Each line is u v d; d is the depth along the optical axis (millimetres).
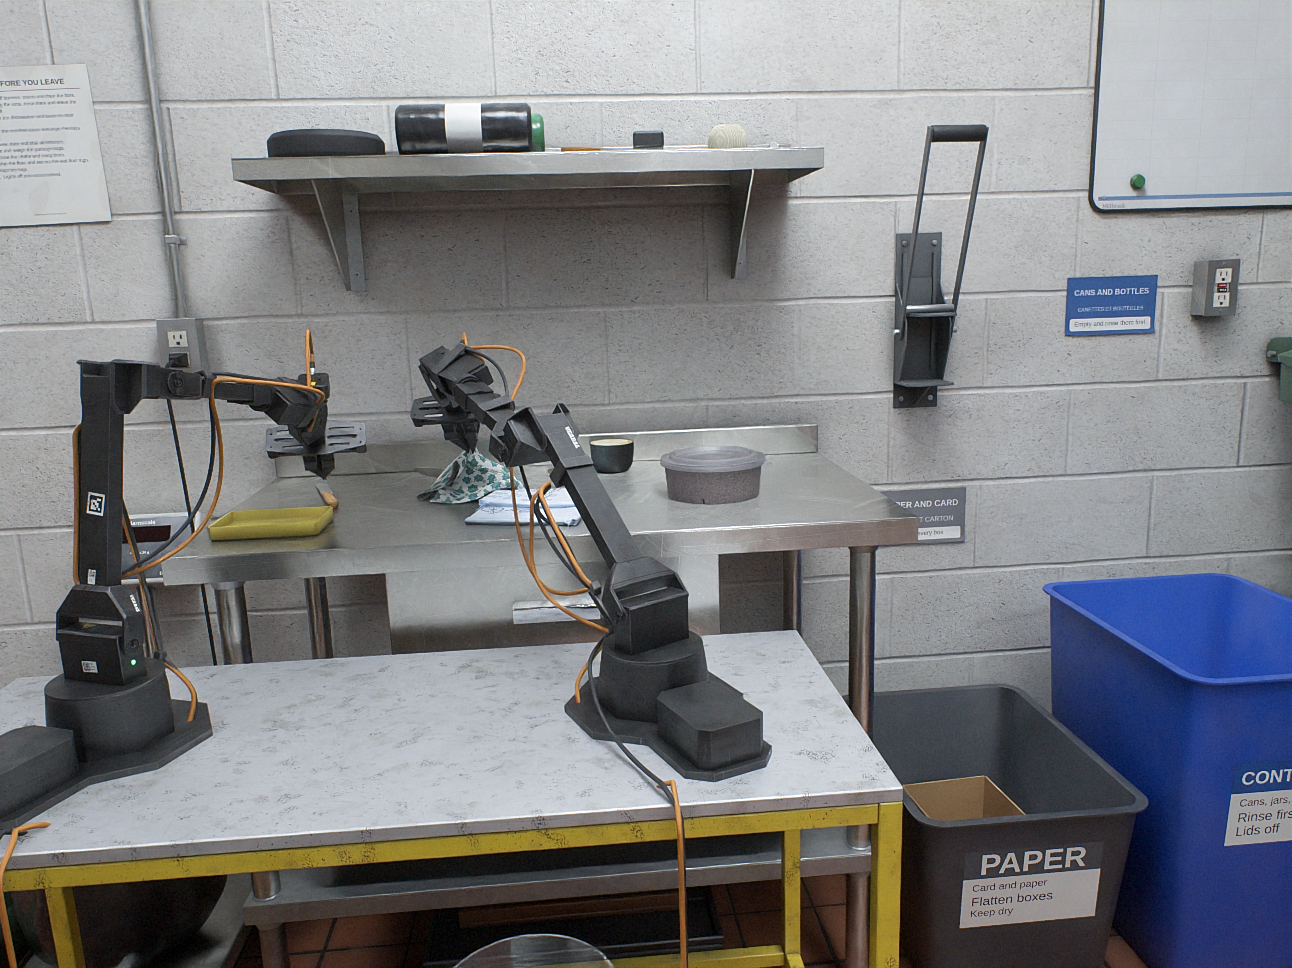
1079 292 2051
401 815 962
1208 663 2064
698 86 1895
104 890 1589
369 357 1939
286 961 1573
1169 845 1645
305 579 1916
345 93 1836
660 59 1878
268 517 1549
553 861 1615
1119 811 1600
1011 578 2171
